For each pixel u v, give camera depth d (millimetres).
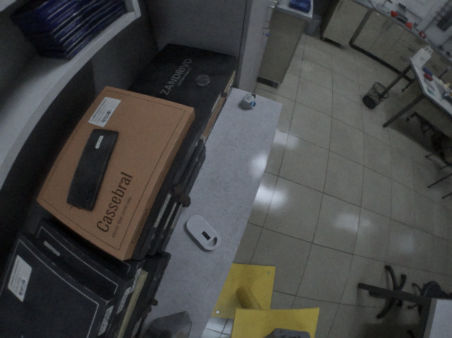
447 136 1579
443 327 418
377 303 1104
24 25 171
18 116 200
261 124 726
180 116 383
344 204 1462
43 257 236
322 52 2288
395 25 1697
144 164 340
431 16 1379
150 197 325
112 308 243
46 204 296
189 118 390
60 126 428
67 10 186
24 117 199
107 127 368
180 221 578
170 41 665
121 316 296
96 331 197
